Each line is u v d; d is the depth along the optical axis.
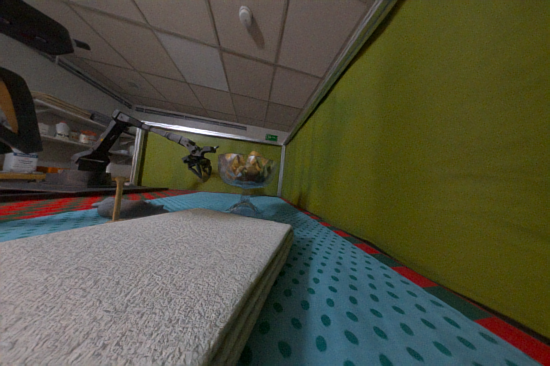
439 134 0.164
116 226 0.140
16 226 0.195
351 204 0.306
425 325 0.098
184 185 1.008
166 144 0.994
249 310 0.072
